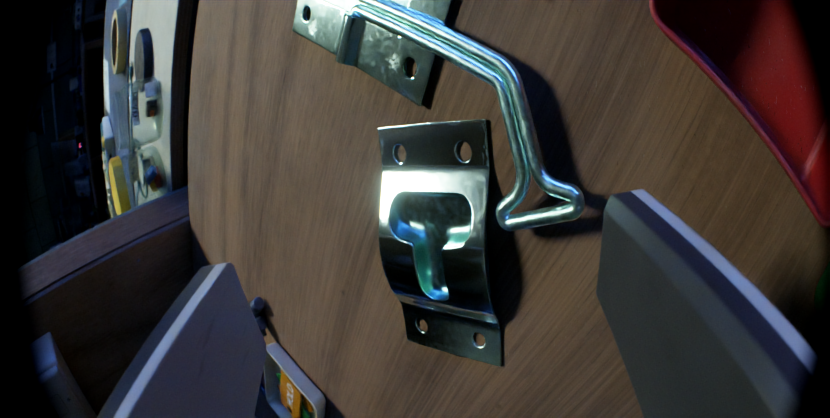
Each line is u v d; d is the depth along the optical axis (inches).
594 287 4.93
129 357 13.02
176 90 12.23
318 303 8.90
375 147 6.54
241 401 2.34
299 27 6.74
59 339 8.73
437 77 5.50
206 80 9.80
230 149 9.70
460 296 5.89
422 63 5.45
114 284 11.02
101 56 69.32
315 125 7.30
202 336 2.04
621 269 2.26
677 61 3.52
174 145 13.40
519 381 6.09
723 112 3.30
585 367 5.29
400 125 6.06
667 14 3.35
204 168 11.20
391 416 8.52
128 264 11.42
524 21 4.52
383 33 5.69
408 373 7.67
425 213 6.23
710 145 3.52
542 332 5.60
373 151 6.59
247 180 9.48
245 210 9.97
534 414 6.09
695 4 3.11
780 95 2.67
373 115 6.38
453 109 5.50
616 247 2.32
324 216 7.85
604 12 3.89
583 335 5.20
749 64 2.87
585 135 4.49
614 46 3.95
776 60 2.59
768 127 2.89
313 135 7.41
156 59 12.67
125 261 11.23
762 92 2.84
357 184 7.03
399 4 5.45
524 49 4.64
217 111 9.73
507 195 4.95
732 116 3.24
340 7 6.11
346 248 7.70
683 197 3.89
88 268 9.57
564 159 4.75
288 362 10.46
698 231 3.85
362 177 6.91
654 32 3.59
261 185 9.08
